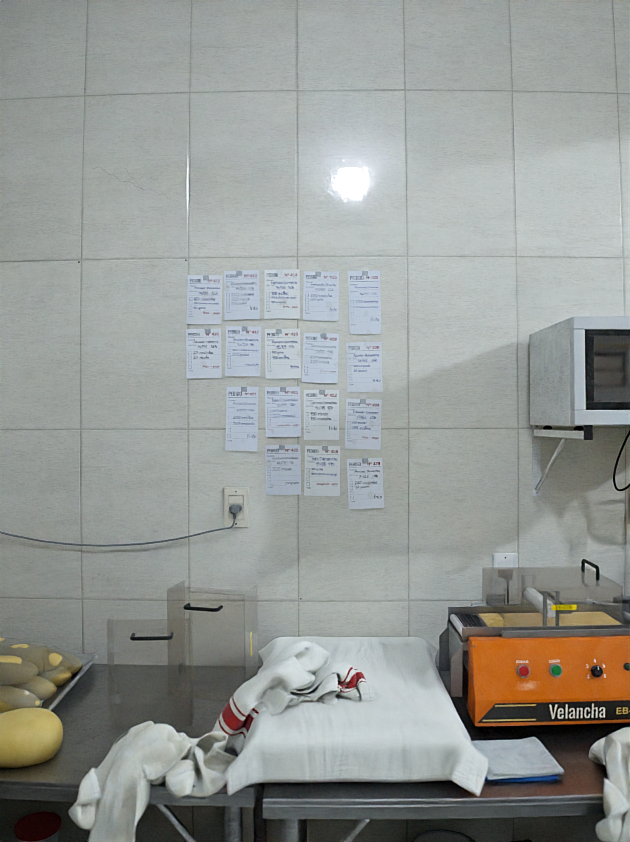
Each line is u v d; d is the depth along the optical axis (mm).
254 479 1913
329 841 1905
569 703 1420
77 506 1920
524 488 1902
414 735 1253
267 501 1912
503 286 1906
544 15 1909
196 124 1921
